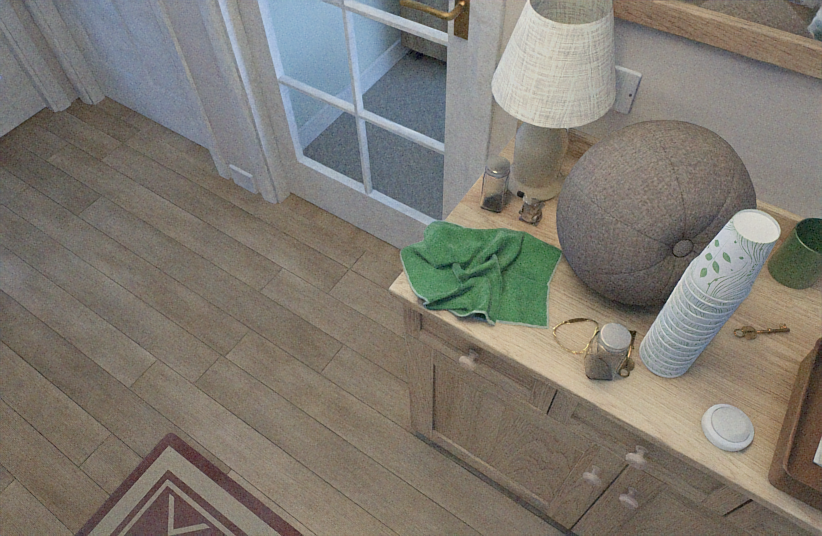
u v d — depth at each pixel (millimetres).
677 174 829
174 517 1634
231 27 1688
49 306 2063
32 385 1892
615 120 1144
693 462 887
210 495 1663
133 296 2071
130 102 2593
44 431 1802
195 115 2146
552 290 1059
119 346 1959
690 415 917
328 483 1675
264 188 2235
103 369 1914
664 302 952
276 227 2219
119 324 2007
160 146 2505
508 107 979
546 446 1234
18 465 1745
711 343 985
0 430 1810
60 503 1676
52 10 2344
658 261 876
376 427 1759
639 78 1044
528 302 1043
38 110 2659
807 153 974
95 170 2441
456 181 1663
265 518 1621
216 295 2056
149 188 2367
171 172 2413
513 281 1050
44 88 2572
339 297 2028
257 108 1933
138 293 2077
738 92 969
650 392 941
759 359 965
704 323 818
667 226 843
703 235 859
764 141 1002
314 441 1744
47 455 1758
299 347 1925
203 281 2093
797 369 952
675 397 935
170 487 1681
